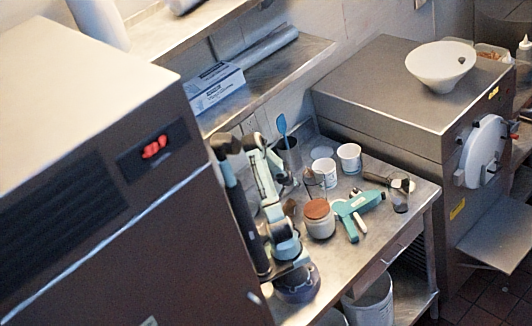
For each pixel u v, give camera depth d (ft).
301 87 8.246
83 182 3.503
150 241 4.046
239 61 6.892
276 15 7.424
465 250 8.190
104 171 3.588
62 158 3.364
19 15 5.262
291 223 5.914
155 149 3.784
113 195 3.699
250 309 5.144
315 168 7.694
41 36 4.857
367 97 7.735
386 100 7.579
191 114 3.906
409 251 8.901
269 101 7.900
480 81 7.397
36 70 4.346
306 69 6.855
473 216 8.370
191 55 6.733
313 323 6.233
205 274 4.566
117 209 3.760
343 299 8.436
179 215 4.148
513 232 8.225
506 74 7.435
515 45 9.406
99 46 4.401
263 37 7.379
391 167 7.684
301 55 6.978
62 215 3.495
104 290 3.919
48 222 3.436
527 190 10.002
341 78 8.245
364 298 8.751
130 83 3.813
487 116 7.430
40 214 3.381
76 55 4.377
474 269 9.177
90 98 3.790
